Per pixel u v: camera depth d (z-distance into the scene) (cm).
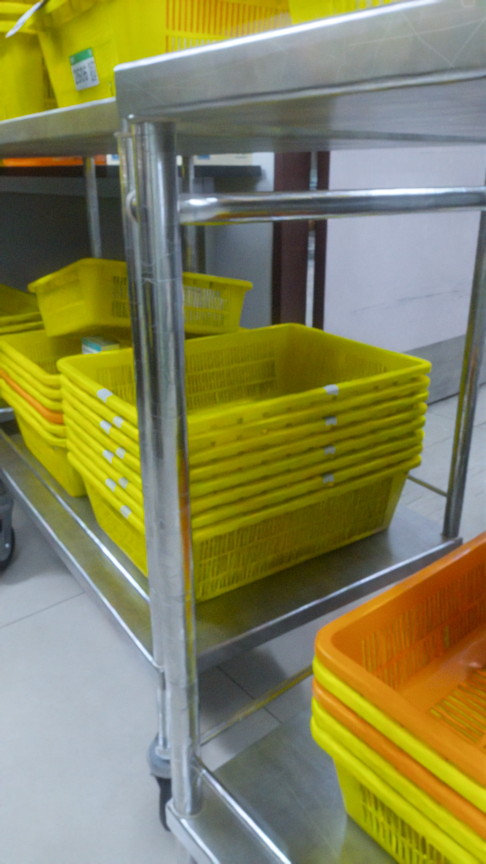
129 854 73.5
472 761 36.0
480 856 37.1
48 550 132.2
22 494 100.6
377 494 85.1
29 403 98.4
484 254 74.4
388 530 90.1
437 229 188.0
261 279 166.6
